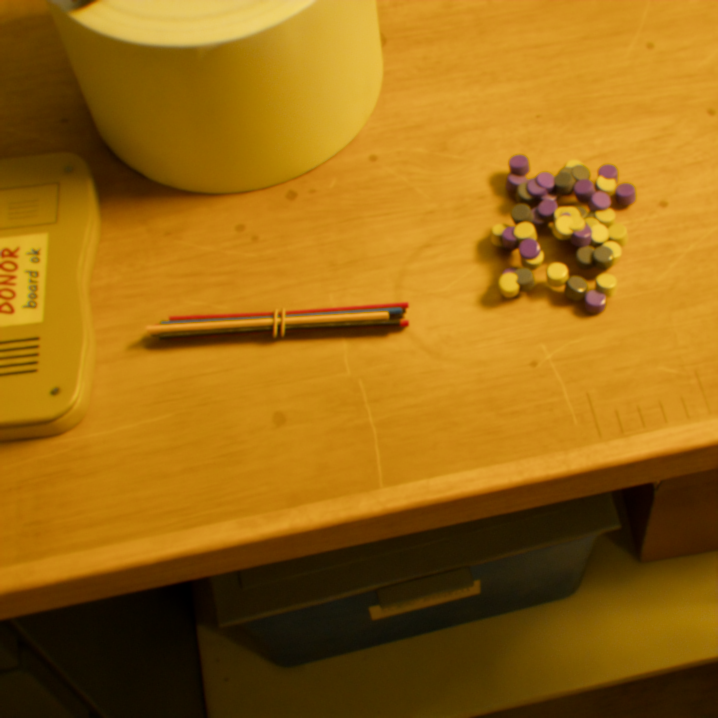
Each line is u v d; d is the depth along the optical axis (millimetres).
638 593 1307
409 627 1256
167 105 603
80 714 816
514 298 623
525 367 604
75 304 608
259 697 1268
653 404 593
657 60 693
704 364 602
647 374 600
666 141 666
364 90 659
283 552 584
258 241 643
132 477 583
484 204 650
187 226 649
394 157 666
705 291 621
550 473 578
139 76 589
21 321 604
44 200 639
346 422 593
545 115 677
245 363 610
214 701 1267
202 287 631
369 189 657
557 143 667
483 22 710
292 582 1114
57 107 690
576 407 593
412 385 601
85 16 577
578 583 1282
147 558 564
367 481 578
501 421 591
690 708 1428
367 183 659
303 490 577
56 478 584
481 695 1262
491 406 595
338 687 1270
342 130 659
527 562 1171
